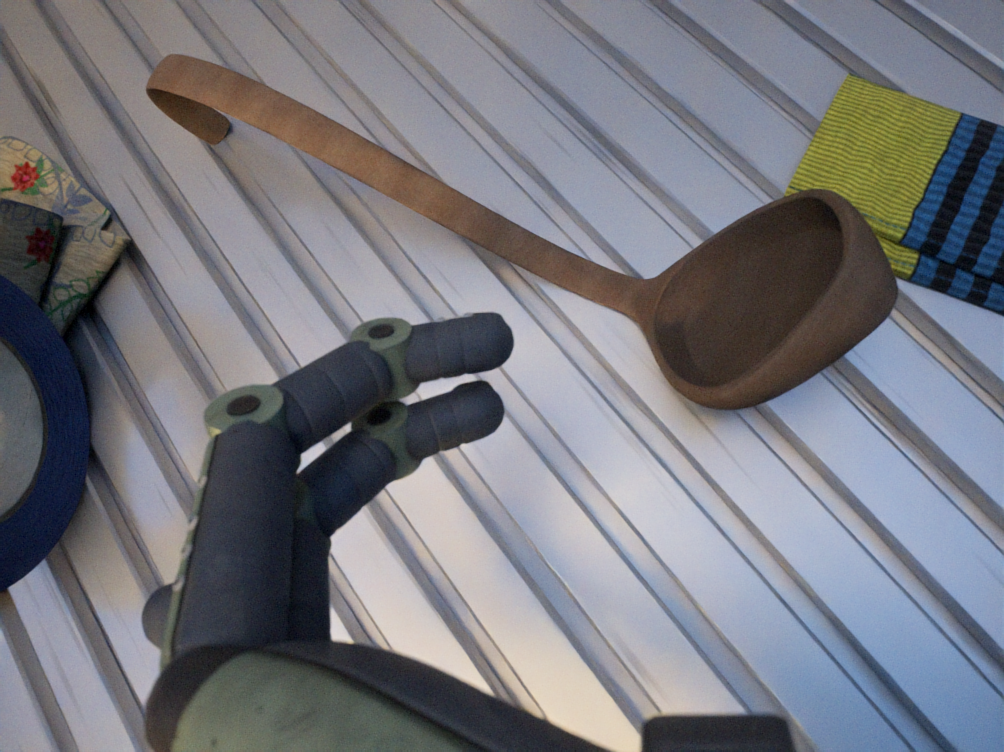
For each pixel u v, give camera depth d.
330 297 0.328
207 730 0.081
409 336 0.165
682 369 0.239
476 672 0.258
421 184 0.288
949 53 0.295
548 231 0.300
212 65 0.292
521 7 0.334
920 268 0.259
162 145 0.360
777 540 0.248
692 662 0.244
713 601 0.248
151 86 0.302
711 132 0.299
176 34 0.379
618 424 0.272
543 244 0.291
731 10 0.310
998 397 0.253
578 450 0.272
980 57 0.283
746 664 0.241
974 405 0.246
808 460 0.261
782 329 0.221
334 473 0.157
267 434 0.137
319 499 0.153
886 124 0.272
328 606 0.136
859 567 0.240
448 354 0.166
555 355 0.284
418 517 0.278
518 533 0.280
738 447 0.260
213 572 0.107
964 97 0.277
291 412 0.146
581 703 0.248
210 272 0.332
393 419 0.169
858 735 0.227
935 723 0.223
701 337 0.253
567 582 0.260
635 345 0.278
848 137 0.274
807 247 0.228
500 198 0.309
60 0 0.409
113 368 0.335
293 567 0.135
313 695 0.076
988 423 0.244
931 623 0.231
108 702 0.285
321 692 0.076
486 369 0.172
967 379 0.260
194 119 0.344
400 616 0.270
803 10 0.303
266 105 0.284
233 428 0.137
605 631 0.253
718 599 0.247
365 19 0.369
